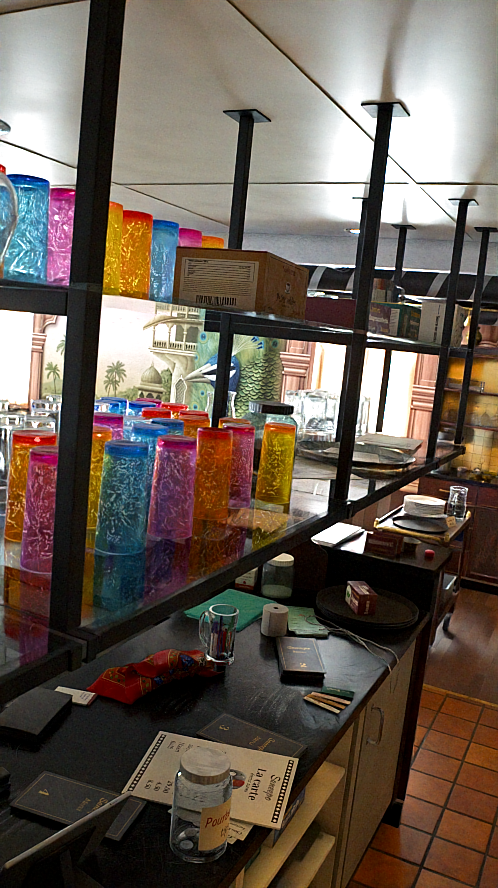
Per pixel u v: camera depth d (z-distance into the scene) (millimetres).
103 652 2488
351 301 1594
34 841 1241
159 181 2372
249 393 7027
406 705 2658
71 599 746
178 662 1825
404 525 4423
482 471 6066
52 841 1039
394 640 2298
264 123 1611
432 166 1831
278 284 1189
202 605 2420
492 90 1262
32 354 8225
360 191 2221
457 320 2398
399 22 1035
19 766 1451
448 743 3420
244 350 7011
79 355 706
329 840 2077
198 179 2283
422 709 3735
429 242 3005
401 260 2764
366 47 1138
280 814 1371
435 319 2386
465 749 3379
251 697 1841
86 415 724
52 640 747
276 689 1897
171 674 1828
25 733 1539
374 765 2305
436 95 1319
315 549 2669
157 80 1392
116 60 679
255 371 6977
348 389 1504
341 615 2359
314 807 1868
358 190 2209
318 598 2505
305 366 6741
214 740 1606
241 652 2102
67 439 722
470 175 1878
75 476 723
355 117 1502
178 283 1177
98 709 1706
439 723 3605
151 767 1483
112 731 1618
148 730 1638
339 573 2736
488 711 3774
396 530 4173
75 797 1357
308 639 2188
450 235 2850
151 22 1121
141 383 7583
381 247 3093
